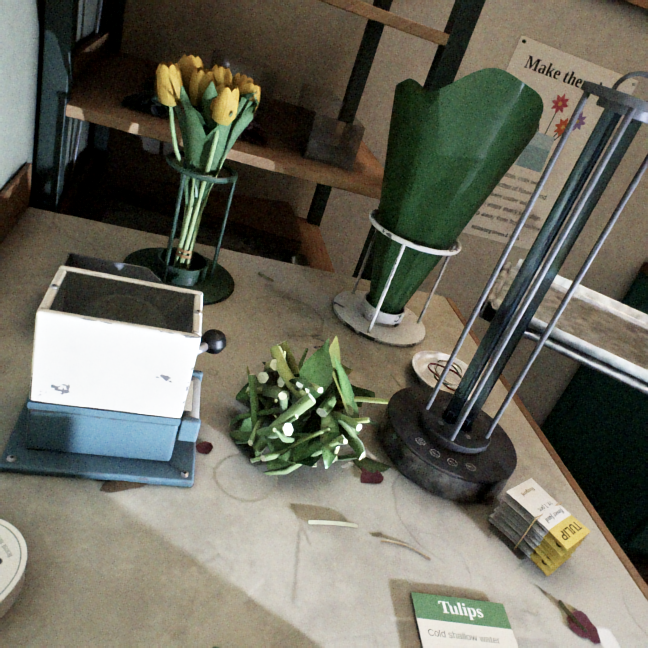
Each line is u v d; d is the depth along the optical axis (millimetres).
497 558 572
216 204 1354
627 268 2007
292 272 983
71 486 488
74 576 425
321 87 1517
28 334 635
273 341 778
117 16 1241
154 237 931
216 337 585
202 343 582
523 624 515
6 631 384
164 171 1562
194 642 412
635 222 1912
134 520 480
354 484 596
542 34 1543
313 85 1511
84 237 859
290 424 550
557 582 570
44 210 891
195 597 440
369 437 668
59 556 434
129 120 879
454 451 634
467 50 1531
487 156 736
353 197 1694
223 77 721
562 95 1639
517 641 498
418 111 722
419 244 819
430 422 651
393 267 820
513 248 1884
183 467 533
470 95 690
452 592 520
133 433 506
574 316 1217
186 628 418
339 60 1490
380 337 871
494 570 558
